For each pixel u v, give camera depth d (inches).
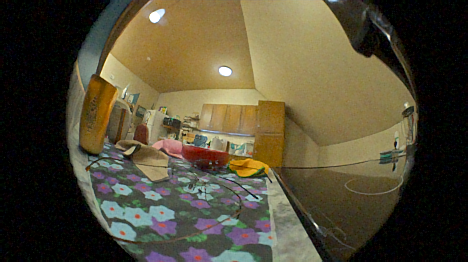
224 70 97.95
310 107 69.31
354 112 36.38
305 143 100.60
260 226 2.54
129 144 6.71
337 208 2.38
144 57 74.67
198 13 43.33
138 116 119.34
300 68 51.57
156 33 51.26
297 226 2.28
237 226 2.50
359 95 28.70
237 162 14.06
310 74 48.70
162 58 81.71
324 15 18.31
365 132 33.73
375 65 13.76
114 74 64.76
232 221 2.78
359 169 8.44
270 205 4.32
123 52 55.74
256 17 42.22
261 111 93.09
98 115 2.17
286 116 112.72
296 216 3.02
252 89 129.33
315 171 13.25
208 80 120.66
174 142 15.65
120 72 74.26
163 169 5.56
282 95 90.47
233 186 7.05
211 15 45.99
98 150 2.05
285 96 87.66
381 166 5.01
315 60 39.32
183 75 112.21
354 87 29.25
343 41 20.58
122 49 51.00
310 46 35.54
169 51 74.13
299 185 7.10
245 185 7.62
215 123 110.12
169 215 2.10
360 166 10.26
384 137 19.07
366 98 25.54
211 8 40.84
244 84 121.89
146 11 27.43
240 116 107.72
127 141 6.65
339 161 57.45
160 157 8.40
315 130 83.53
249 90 129.57
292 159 98.47
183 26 51.62
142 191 2.62
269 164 78.87
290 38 40.43
